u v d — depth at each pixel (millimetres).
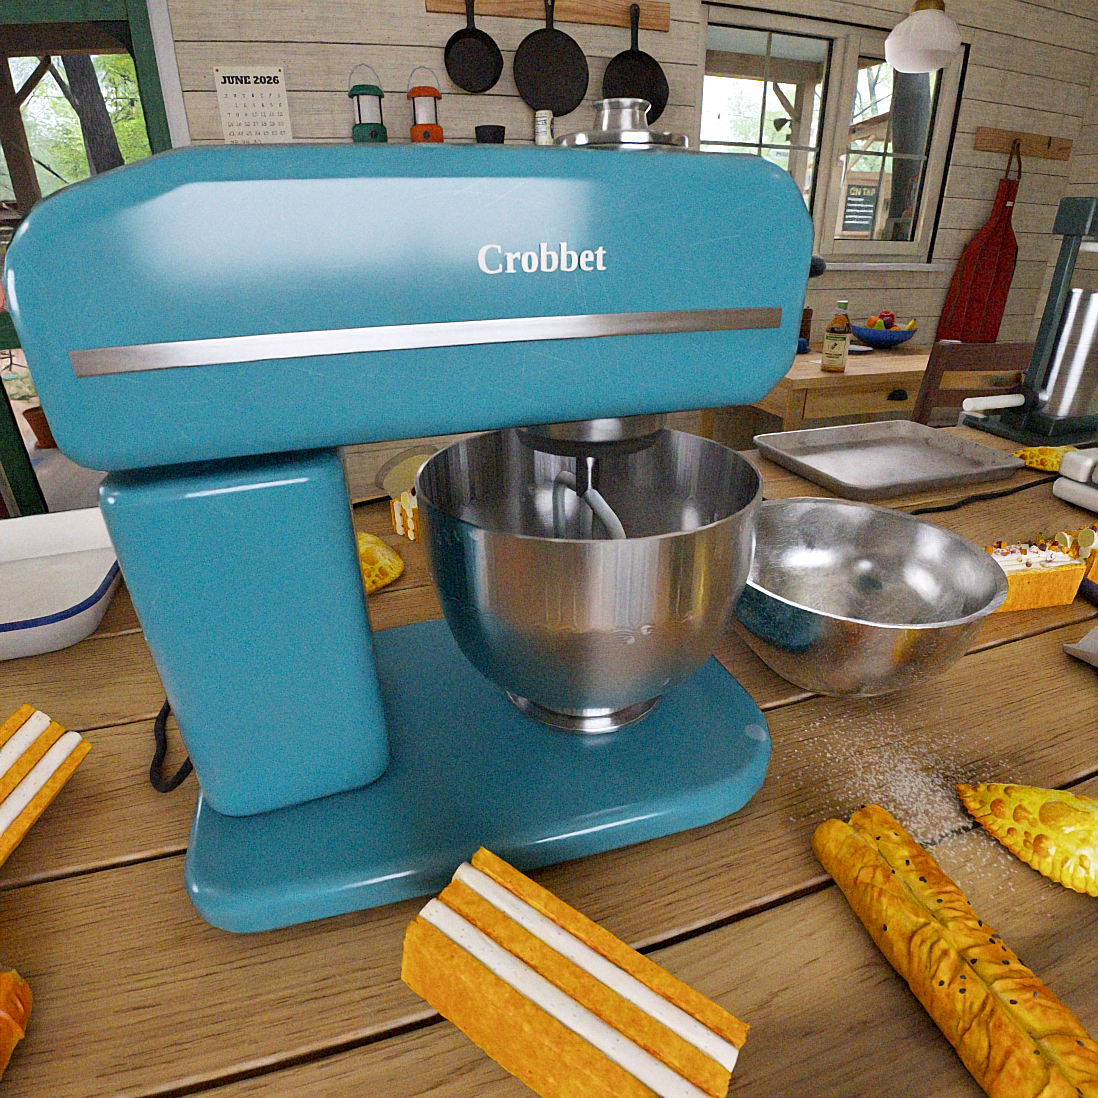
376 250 234
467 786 354
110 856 350
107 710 465
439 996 239
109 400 227
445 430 276
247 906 292
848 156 2625
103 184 203
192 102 1916
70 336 215
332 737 329
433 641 482
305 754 327
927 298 3103
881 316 2777
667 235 265
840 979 287
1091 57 2801
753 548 344
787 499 560
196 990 285
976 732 432
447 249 242
